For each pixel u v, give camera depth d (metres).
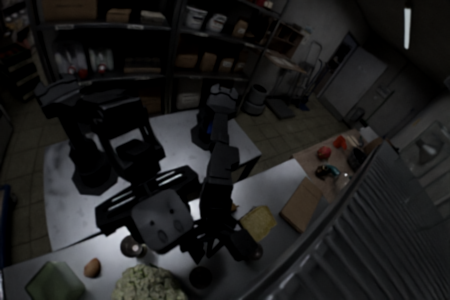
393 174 0.321
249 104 2.362
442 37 1.132
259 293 0.116
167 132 0.717
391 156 0.404
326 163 1.026
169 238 0.101
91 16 0.494
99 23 0.526
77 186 0.340
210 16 1.115
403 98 3.246
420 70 2.774
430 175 0.705
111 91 0.146
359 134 1.814
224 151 0.327
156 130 0.688
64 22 0.371
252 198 0.589
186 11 0.928
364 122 4.074
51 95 0.142
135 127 0.135
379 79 3.557
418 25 1.362
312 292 0.088
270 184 0.675
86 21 0.476
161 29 0.846
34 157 0.559
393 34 2.317
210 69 1.512
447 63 1.488
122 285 0.176
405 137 2.240
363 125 4.173
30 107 0.645
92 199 0.361
